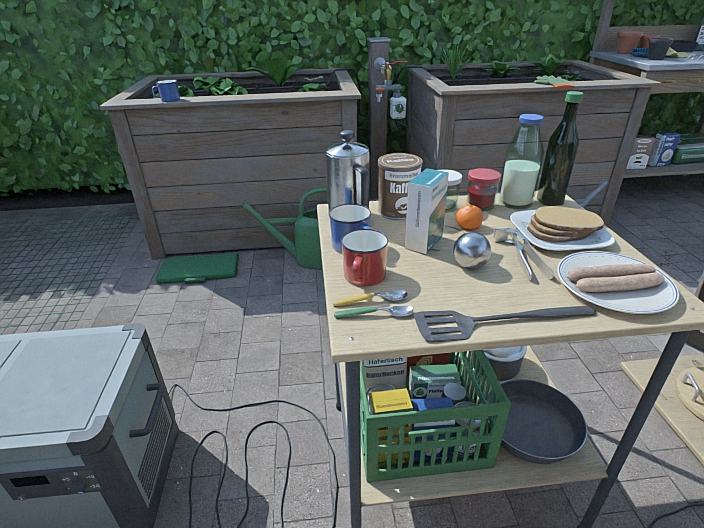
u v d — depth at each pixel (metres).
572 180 2.407
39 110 2.721
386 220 1.073
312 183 2.259
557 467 1.036
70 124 2.778
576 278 0.813
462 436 0.971
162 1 2.471
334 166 0.983
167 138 2.067
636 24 2.817
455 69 2.569
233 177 2.199
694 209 2.773
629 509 1.218
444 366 1.209
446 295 0.814
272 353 1.761
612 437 1.410
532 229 0.976
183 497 1.271
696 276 2.156
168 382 1.642
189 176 2.173
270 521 1.210
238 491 1.284
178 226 2.305
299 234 2.189
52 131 2.796
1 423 0.968
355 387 0.764
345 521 1.207
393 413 0.906
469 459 1.019
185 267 2.248
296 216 2.346
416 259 0.921
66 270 2.306
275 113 2.060
